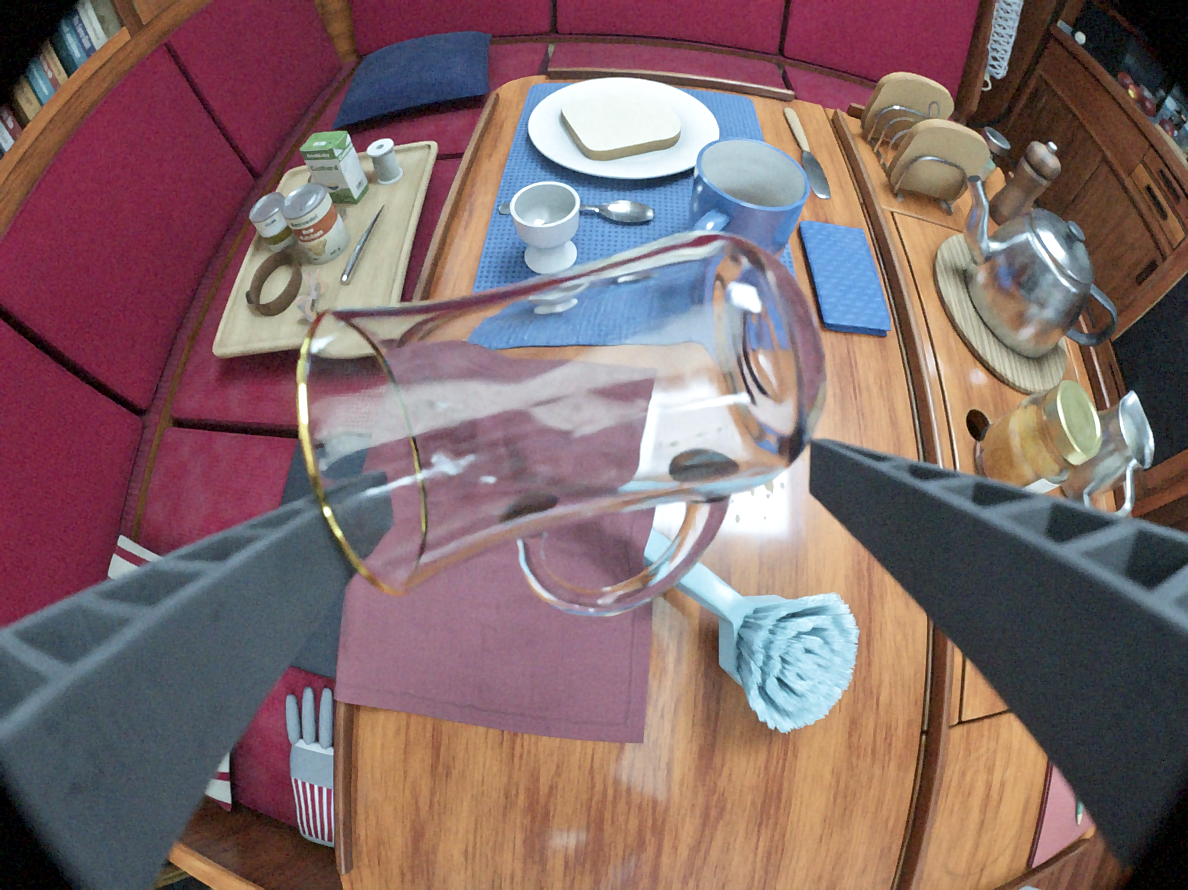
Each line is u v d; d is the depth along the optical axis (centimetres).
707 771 27.6
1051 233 28.3
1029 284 31.3
